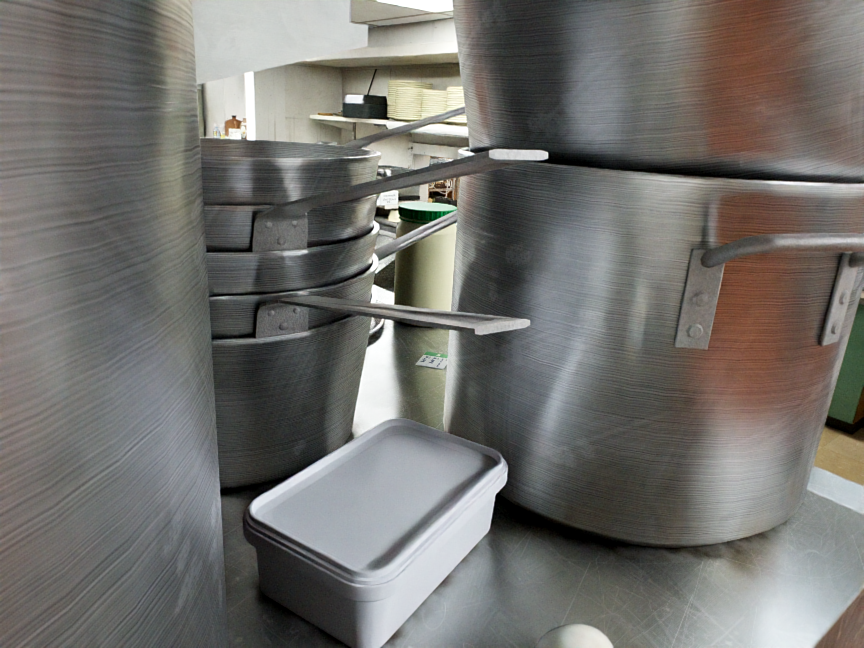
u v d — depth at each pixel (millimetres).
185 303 184
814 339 435
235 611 407
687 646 400
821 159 391
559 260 435
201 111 6335
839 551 501
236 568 444
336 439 584
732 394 429
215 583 231
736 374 424
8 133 112
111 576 155
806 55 358
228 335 472
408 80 3841
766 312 412
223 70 1014
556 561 470
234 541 472
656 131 385
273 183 449
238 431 506
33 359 123
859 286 455
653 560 478
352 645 381
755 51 355
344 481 454
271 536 387
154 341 163
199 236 201
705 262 393
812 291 417
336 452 481
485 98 461
